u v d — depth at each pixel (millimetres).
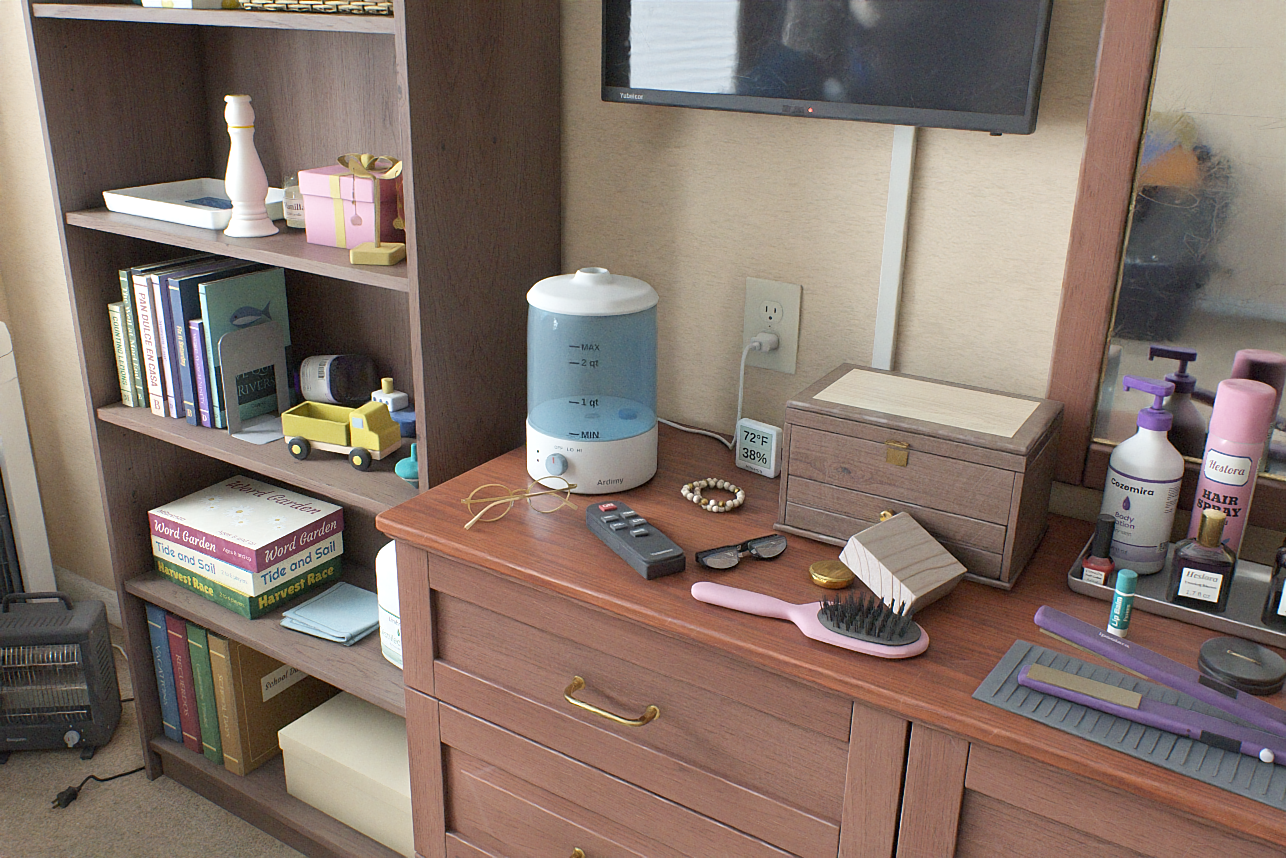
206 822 2092
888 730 1045
